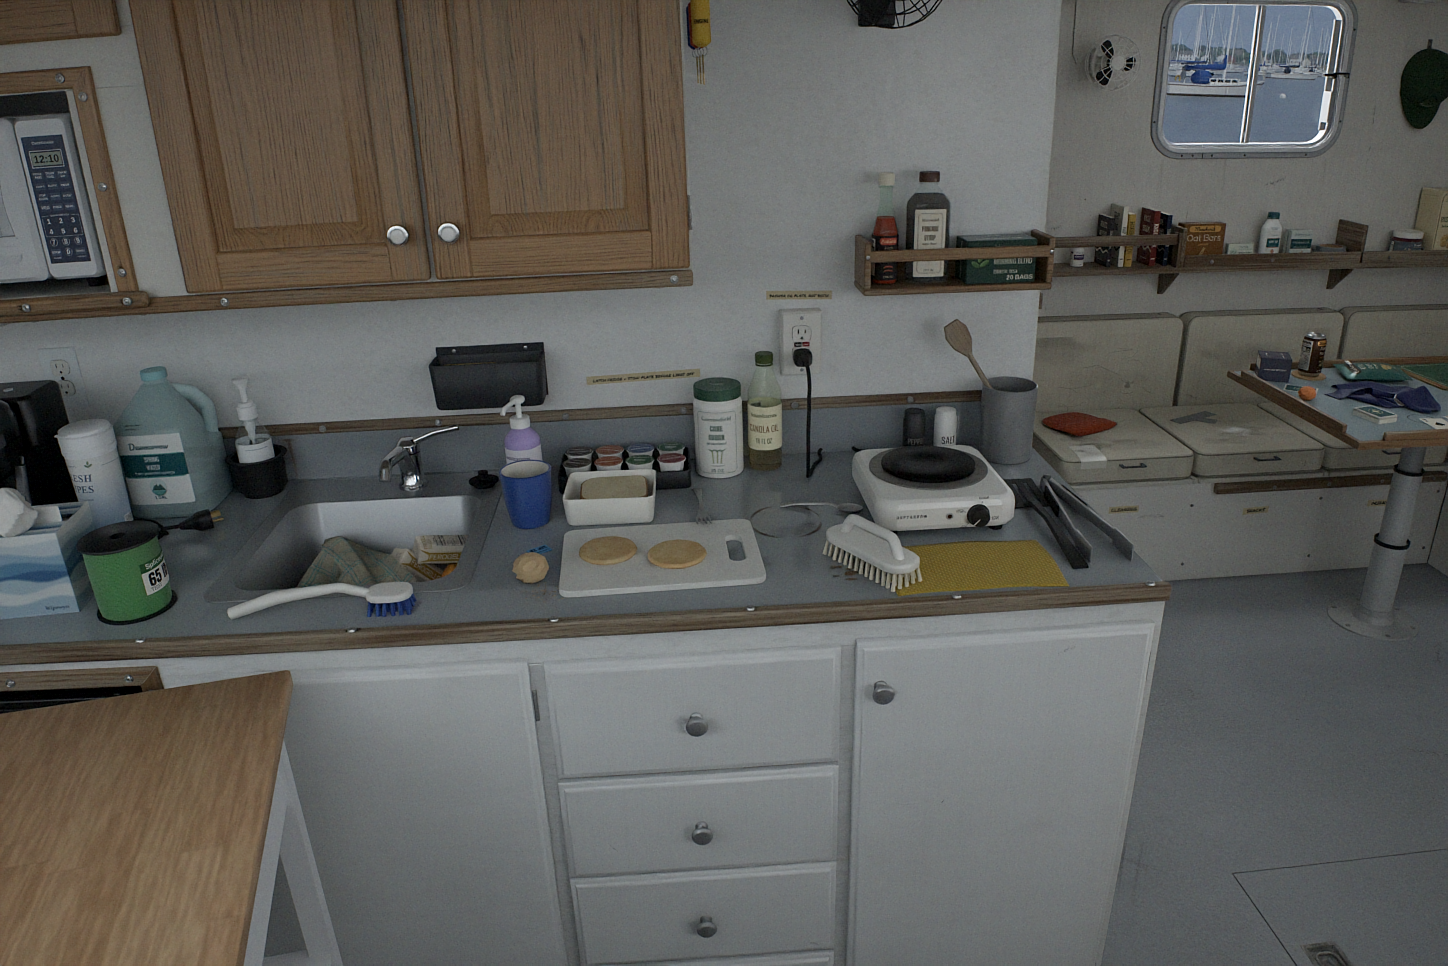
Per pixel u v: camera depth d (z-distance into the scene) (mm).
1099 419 3372
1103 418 3392
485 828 1479
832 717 1442
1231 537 3256
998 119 1737
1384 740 2484
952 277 1820
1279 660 2842
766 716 1434
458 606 1426
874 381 1906
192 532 1686
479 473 1819
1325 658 2840
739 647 1410
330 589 1396
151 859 979
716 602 1416
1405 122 3343
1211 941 1935
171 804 1056
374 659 1381
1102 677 1446
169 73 1332
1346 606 3086
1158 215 3313
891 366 1897
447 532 1821
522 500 1627
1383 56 3254
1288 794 2319
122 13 1316
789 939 1603
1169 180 3375
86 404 1818
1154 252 3361
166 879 953
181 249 1422
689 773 1477
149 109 1348
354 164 1399
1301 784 2349
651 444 1919
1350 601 3116
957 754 1482
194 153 1374
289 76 1346
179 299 1456
